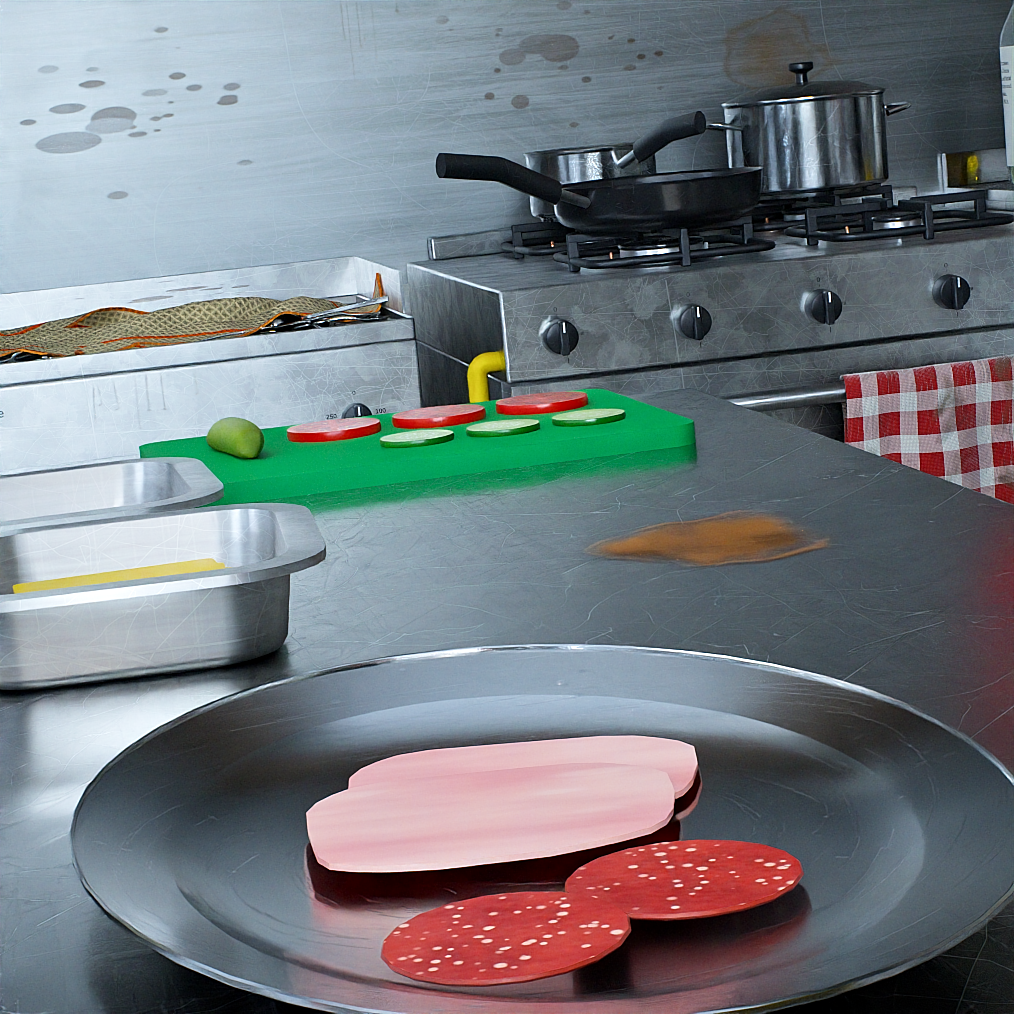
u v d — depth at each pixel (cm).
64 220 323.2
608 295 272.9
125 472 129.9
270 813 77.0
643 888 65.2
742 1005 53.7
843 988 53.6
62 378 272.5
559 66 332.7
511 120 332.5
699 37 335.7
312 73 326.6
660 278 273.8
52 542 110.6
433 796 74.9
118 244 324.9
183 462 128.2
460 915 64.2
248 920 66.4
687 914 63.0
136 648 97.4
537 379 272.8
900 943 57.1
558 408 155.8
